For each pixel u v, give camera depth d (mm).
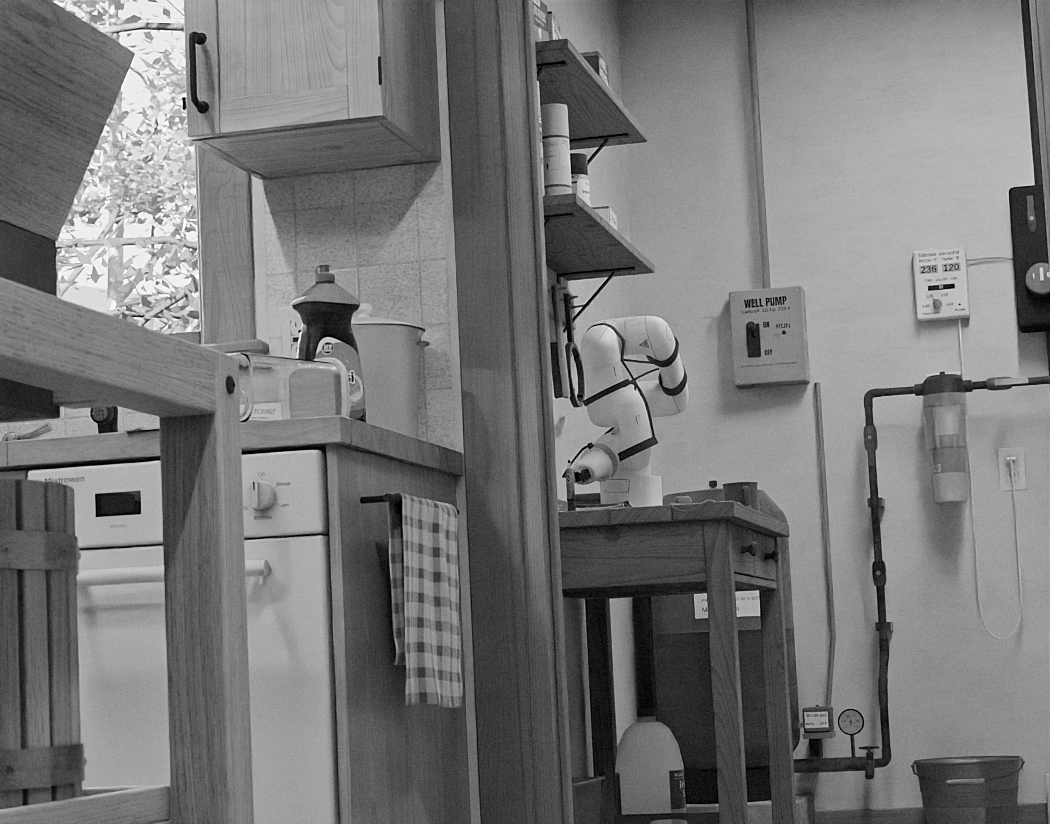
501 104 3656
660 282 6154
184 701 2017
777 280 6074
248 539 3073
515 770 3536
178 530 2034
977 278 5941
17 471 3147
